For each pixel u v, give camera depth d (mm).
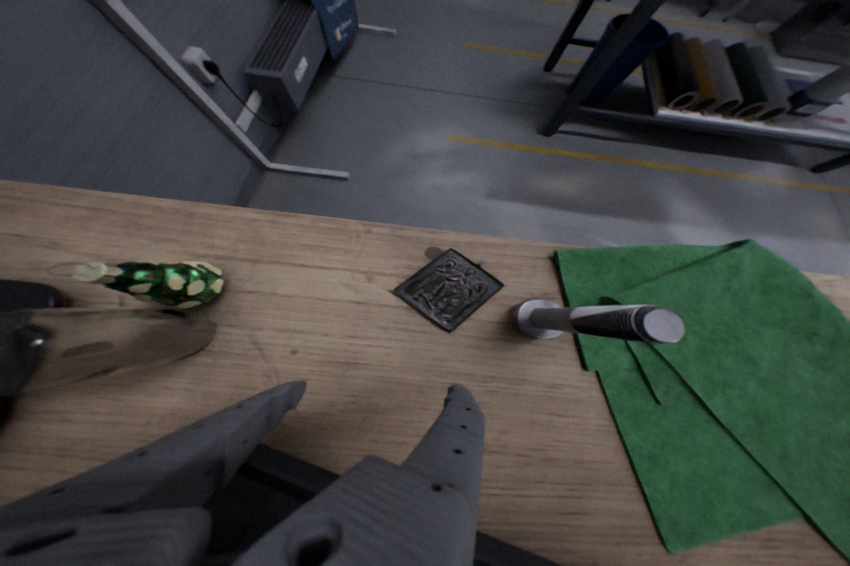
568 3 1863
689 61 1210
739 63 1264
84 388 132
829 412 156
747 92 1202
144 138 690
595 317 97
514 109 1460
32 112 494
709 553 131
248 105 963
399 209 1182
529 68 1589
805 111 1220
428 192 1226
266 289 156
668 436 146
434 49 1571
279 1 1094
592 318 98
